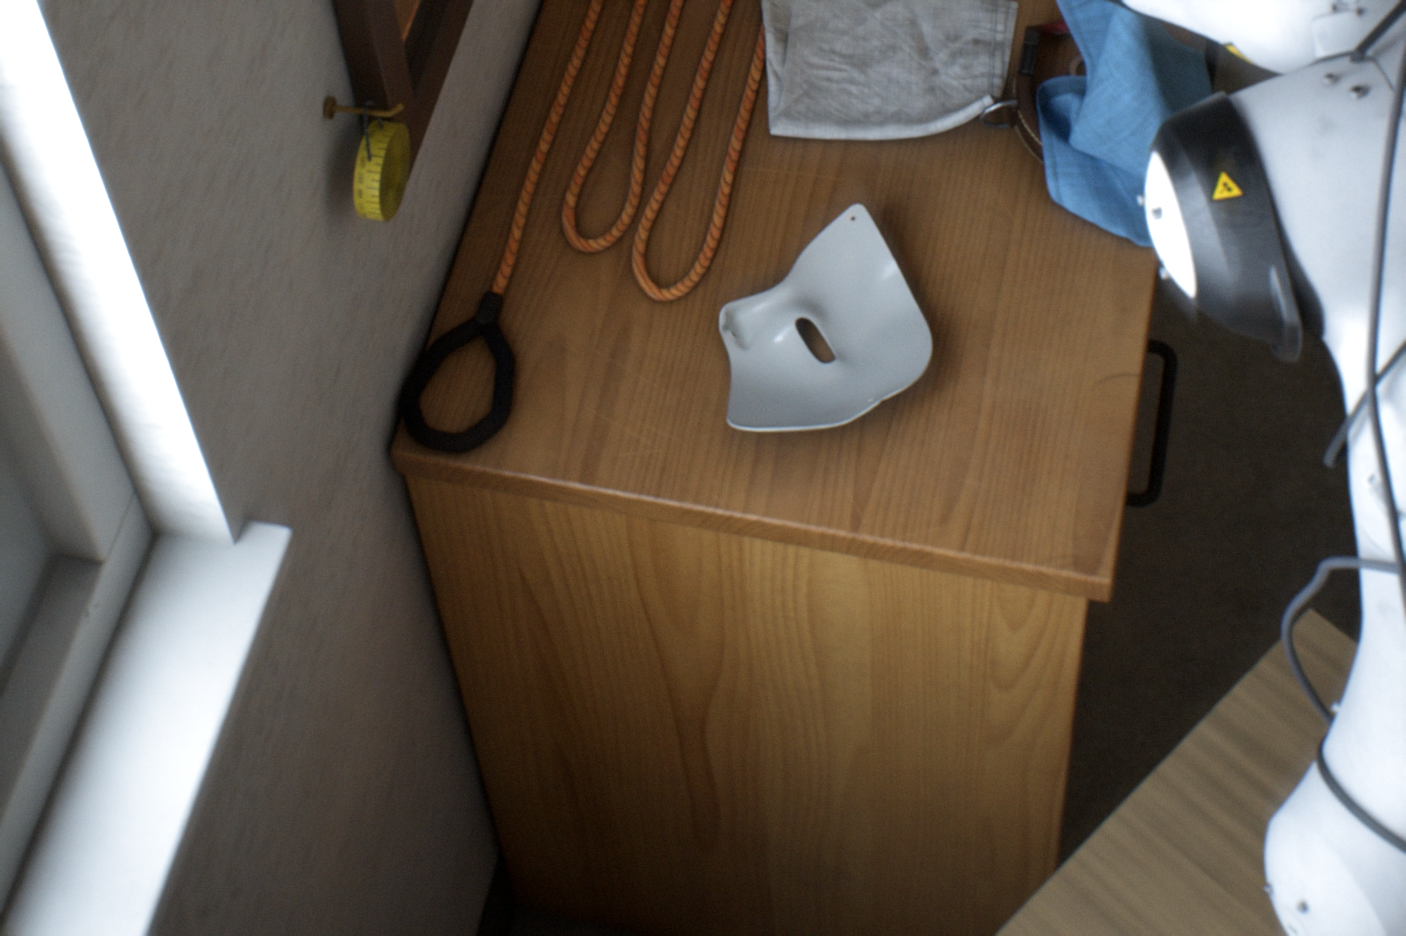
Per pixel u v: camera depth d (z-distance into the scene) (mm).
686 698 2000
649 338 1851
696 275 1873
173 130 1361
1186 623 2540
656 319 1861
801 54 1999
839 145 1948
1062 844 2409
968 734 1928
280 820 1699
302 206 1579
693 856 2222
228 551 1538
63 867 1420
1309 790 1244
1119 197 1888
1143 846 1612
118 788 1447
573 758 2134
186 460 1475
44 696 1434
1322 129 1148
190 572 1531
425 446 1805
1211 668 2508
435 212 1866
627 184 1941
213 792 1562
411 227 1811
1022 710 1880
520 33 2033
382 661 1886
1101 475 1749
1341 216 1138
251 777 1629
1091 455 1759
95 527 1462
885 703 1924
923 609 1806
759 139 1958
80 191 1290
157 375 1410
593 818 2215
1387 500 1090
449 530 1892
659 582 1872
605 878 2307
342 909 1870
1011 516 1735
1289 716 1658
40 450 1398
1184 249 1166
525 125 1986
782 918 2275
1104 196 1884
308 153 1576
